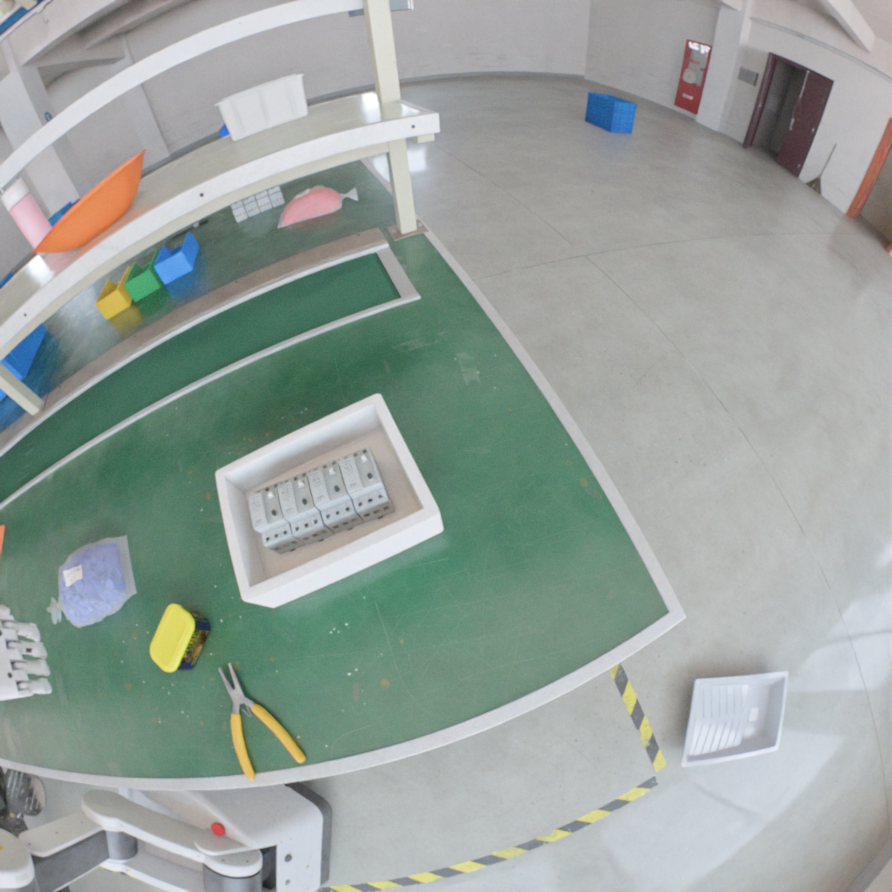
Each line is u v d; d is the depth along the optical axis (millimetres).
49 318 961
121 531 496
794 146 3434
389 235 837
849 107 1864
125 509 516
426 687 388
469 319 667
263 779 319
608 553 452
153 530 496
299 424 577
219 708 367
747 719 797
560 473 512
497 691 381
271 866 505
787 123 3940
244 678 390
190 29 3162
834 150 2705
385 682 392
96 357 745
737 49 2874
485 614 428
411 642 416
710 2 2495
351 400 593
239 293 757
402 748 349
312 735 356
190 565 468
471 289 707
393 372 615
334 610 437
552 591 436
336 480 443
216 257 893
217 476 455
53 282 351
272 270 789
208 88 4585
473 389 589
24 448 616
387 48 434
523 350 622
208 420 596
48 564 459
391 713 372
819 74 1924
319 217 931
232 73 4558
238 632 422
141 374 679
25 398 601
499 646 408
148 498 525
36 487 550
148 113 4187
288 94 488
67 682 349
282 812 625
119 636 405
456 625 423
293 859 535
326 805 742
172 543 485
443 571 457
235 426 584
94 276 528
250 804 596
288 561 457
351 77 5788
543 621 418
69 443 604
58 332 875
